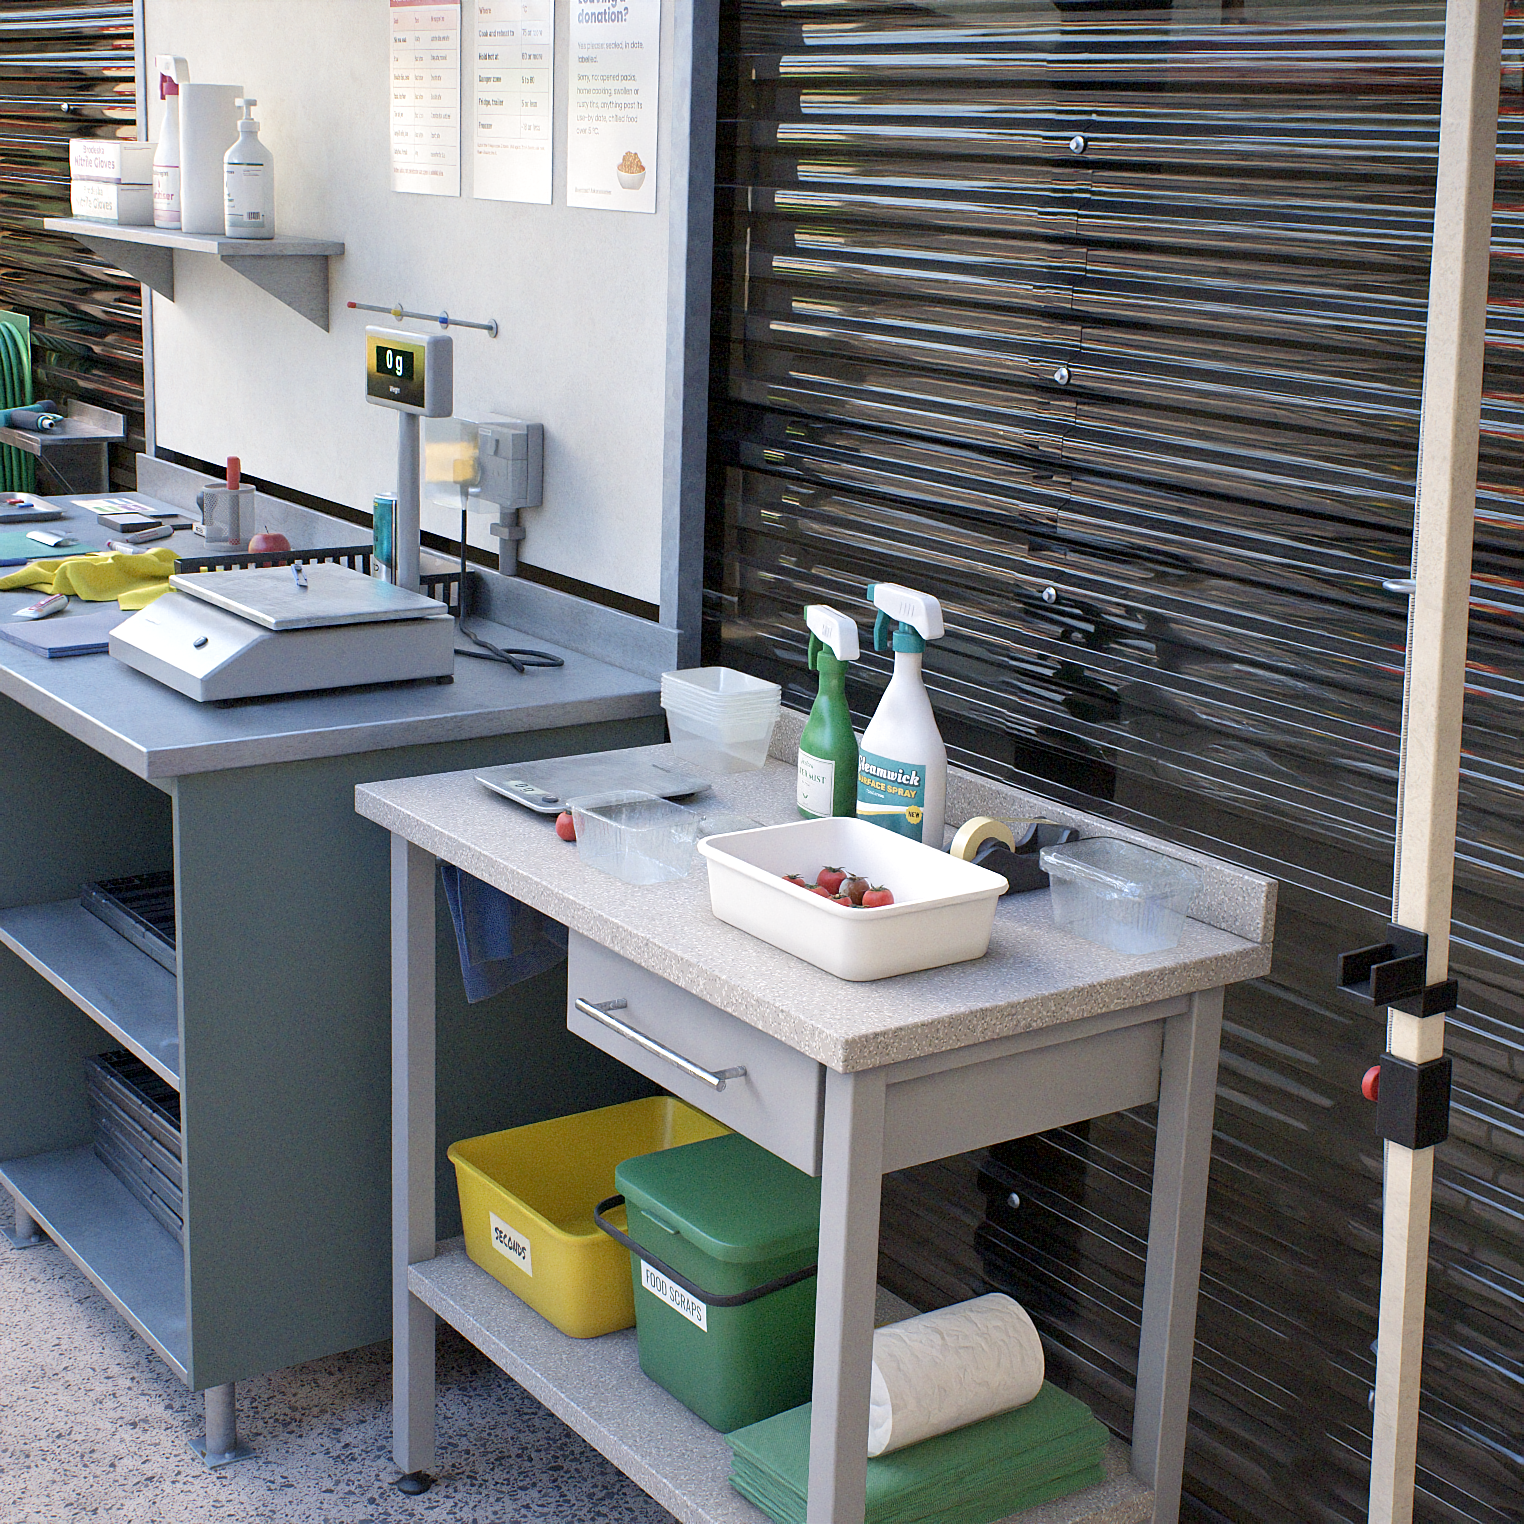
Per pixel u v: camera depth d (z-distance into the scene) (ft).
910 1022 6.635
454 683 9.873
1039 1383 7.710
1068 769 8.514
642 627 10.103
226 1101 9.218
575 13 10.063
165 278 13.858
